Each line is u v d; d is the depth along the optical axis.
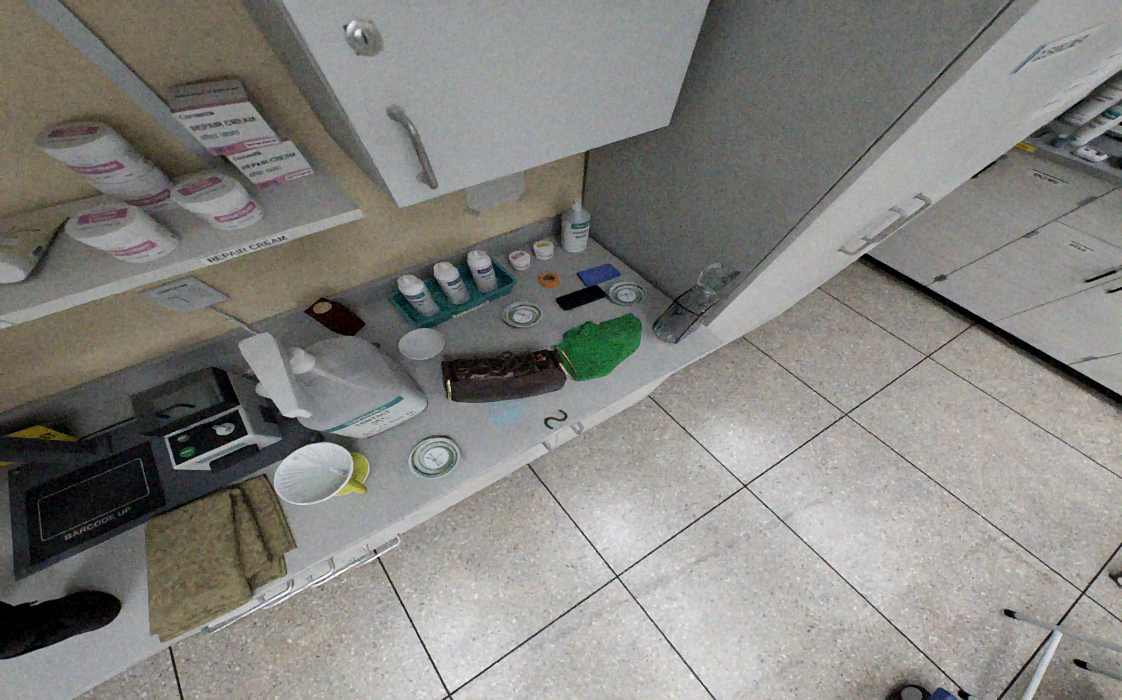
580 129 0.513
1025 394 1.760
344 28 0.312
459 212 0.845
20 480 0.687
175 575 0.591
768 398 1.726
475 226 0.911
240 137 0.433
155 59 0.415
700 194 0.687
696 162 0.649
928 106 0.384
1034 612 1.298
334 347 0.575
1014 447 1.619
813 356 1.855
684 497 1.484
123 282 0.408
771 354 1.857
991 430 1.660
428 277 0.963
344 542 0.646
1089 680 1.202
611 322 0.910
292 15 0.277
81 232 0.376
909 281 2.115
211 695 1.147
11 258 0.380
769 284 0.856
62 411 0.746
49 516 0.654
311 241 0.716
